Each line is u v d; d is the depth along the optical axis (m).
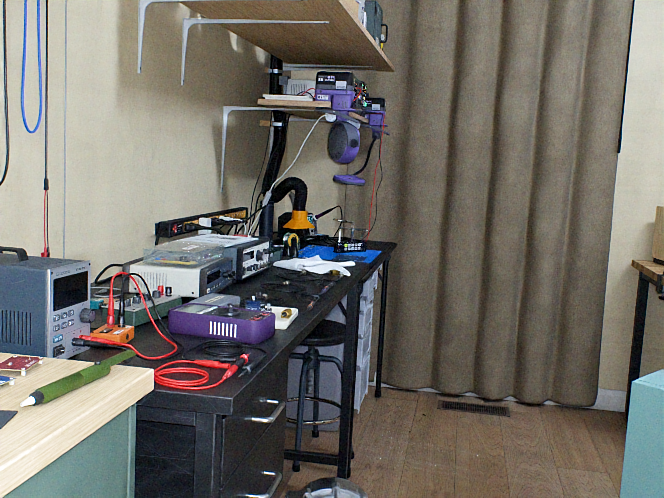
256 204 3.028
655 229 3.332
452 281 3.558
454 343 3.588
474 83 3.423
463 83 3.443
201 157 2.516
